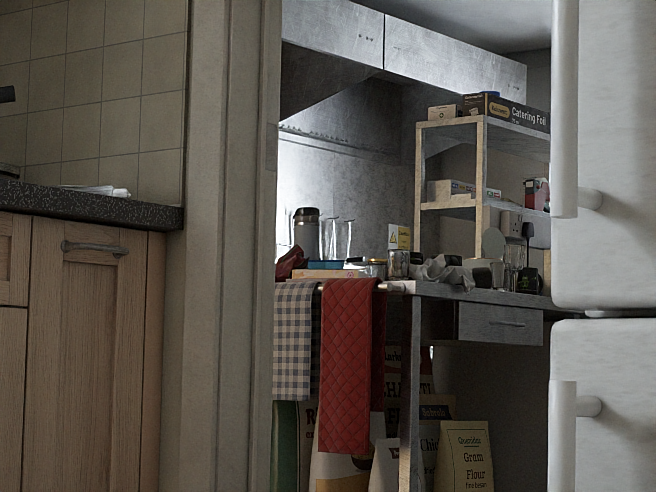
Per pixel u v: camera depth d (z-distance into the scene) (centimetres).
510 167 784.9
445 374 501.1
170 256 247.1
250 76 246.2
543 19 718.1
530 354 481.2
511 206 513.3
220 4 243.2
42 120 269.6
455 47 683.6
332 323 396.6
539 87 778.3
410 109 775.9
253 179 245.7
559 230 123.6
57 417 228.3
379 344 393.9
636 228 119.2
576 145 117.7
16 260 222.2
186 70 247.9
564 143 117.3
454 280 406.4
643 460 116.9
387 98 769.5
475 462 451.0
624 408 118.4
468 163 801.9
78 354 232.2
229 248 240.3
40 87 270.9
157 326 245.2
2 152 276.0
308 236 448.1
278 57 253.1
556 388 115.5
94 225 235.1
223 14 242.6
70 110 265.0
